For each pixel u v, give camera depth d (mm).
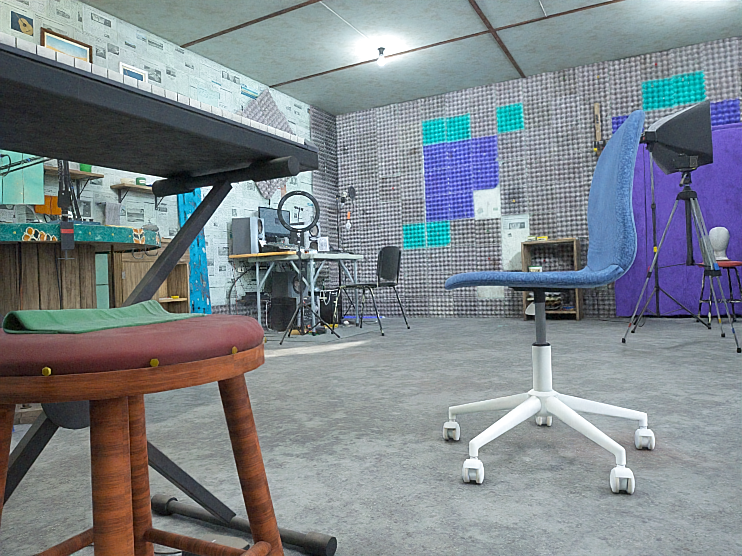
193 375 468
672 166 4304
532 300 5405
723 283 4709
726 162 4680
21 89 585
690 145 4029
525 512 1093
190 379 466
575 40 4735
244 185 5239
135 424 681
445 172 6053
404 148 6304
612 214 1325
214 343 488
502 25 4407
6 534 1058
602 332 4090
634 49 4958
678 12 4226
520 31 4528
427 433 1679
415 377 2609
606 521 1034
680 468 1283
